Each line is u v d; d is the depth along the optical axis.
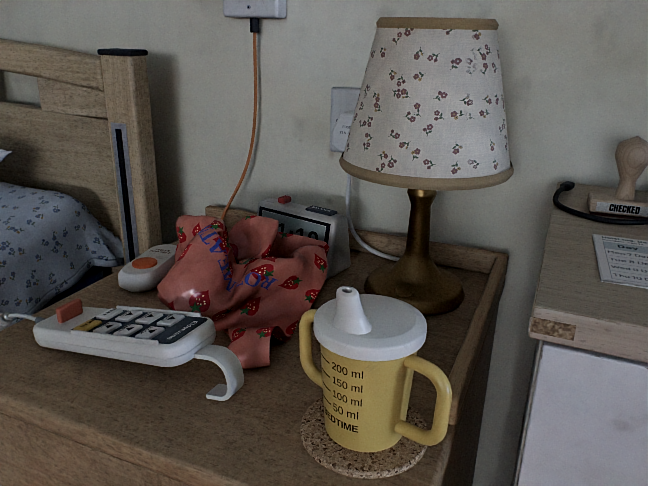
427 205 0.631
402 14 0.714
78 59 0.799
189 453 0.423
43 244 0.771
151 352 0.466
